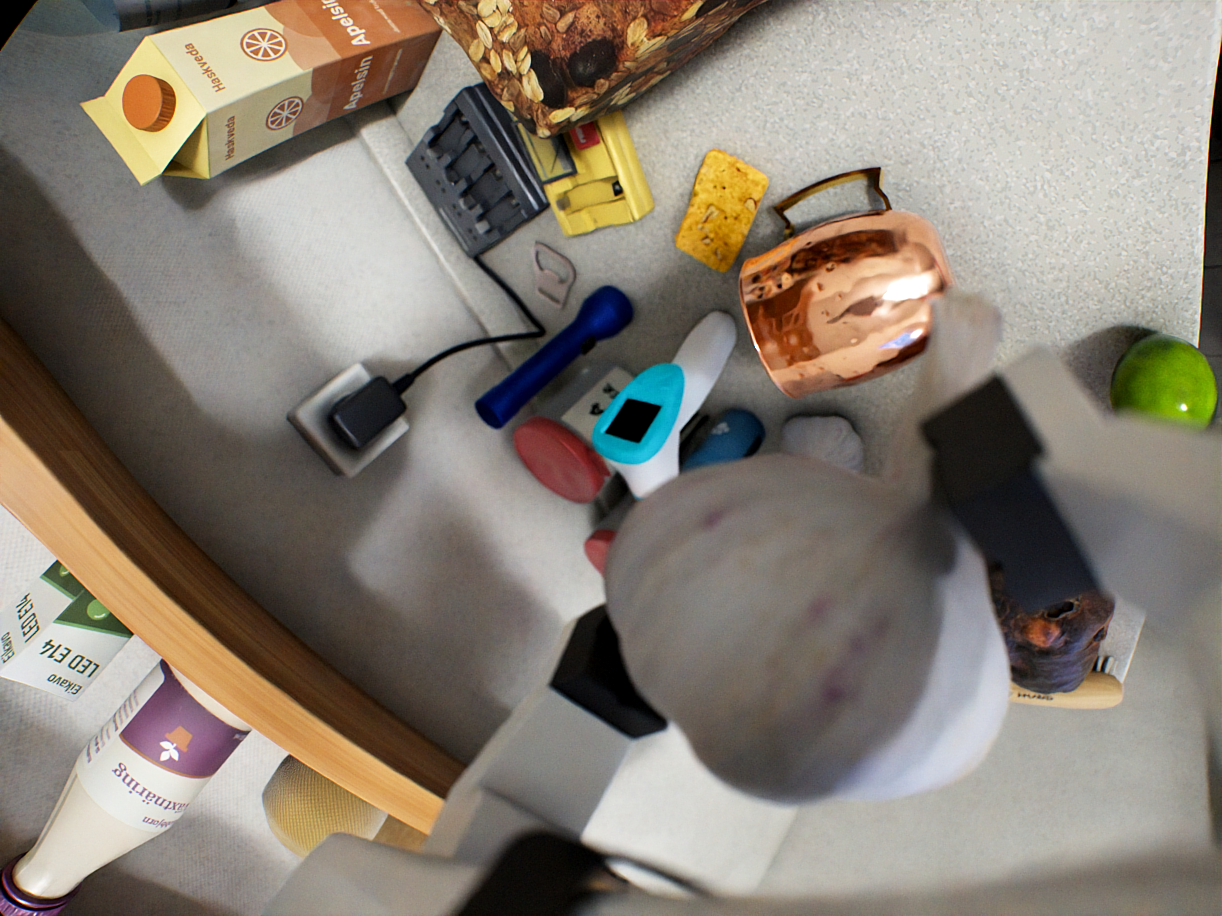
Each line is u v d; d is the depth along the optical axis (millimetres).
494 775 71
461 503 483
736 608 52
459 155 364
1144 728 802
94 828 174
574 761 76
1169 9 123
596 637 77
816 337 236
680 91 266
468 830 60
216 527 333
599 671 74
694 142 285
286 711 196
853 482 60
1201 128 138
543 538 554
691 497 64
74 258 243
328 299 385
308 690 238
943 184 226
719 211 300
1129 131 155
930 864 855
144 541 189
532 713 74
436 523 466
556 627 571
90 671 209
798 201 271
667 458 310
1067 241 206
